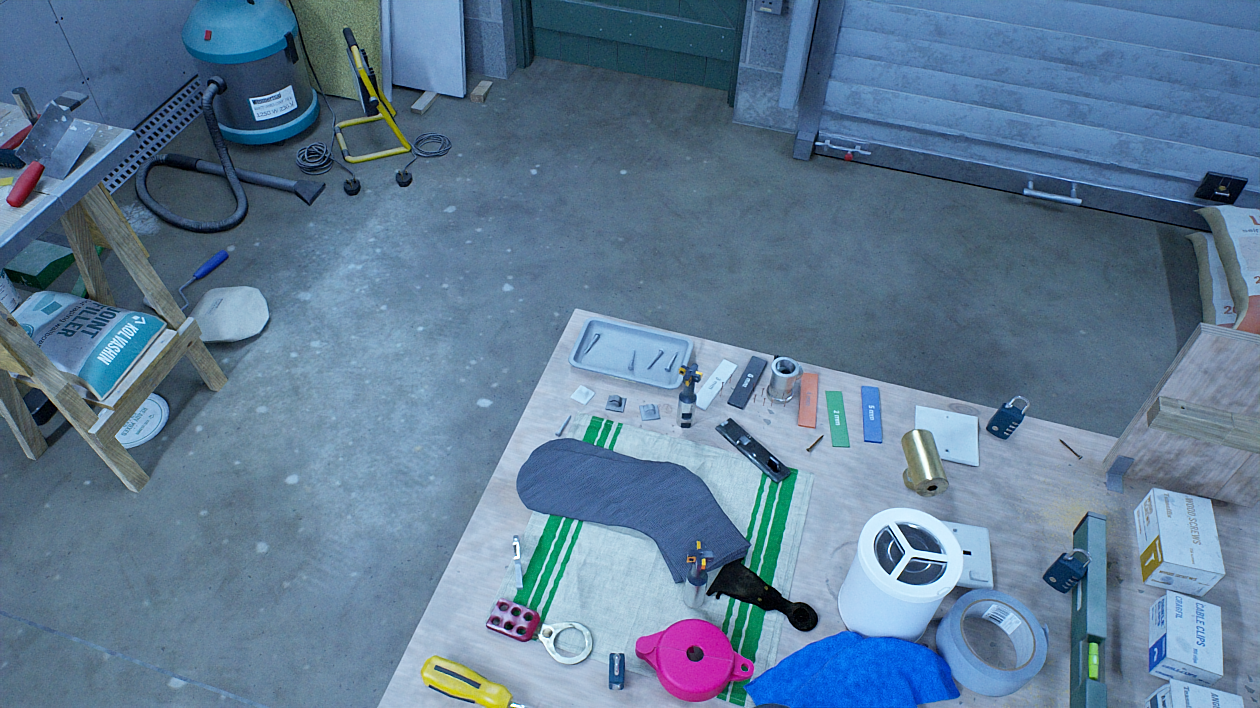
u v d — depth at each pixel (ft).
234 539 6.762
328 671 6.105
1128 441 3.890
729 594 3.632
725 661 3.350
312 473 7.162
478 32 10.605
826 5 8.787
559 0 10.546
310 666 6.127
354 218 9.221
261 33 9.075
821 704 3.255
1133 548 3.806
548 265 8.790
